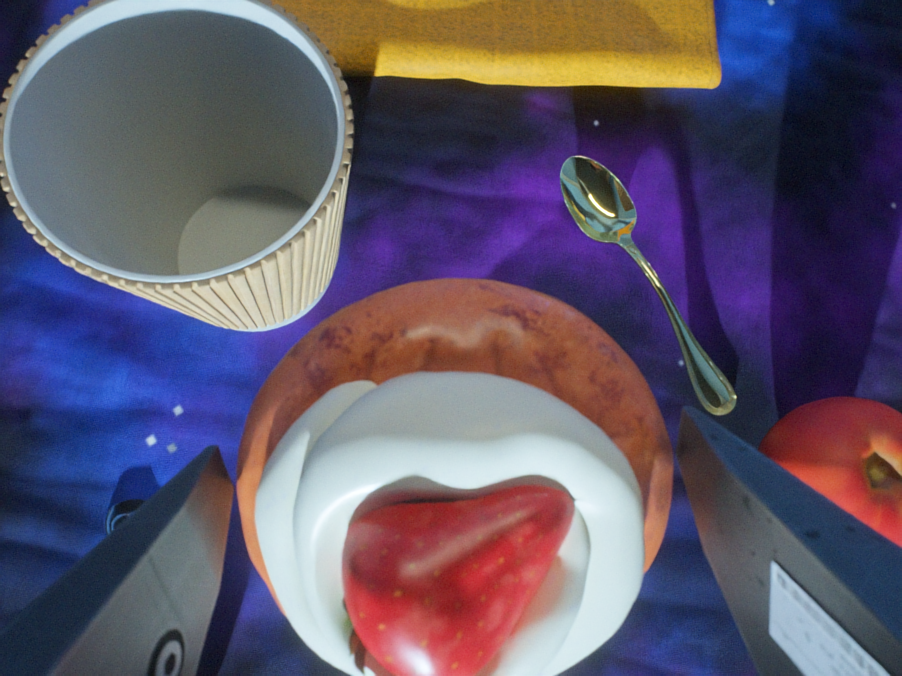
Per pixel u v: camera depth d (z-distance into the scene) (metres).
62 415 0.284
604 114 0.337
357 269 0.308
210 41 0.230
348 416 0.092
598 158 0.331
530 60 0.321
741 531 0.087
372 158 0.323
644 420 0.106
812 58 0.354
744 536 0.087
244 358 0.295
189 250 0.301
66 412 0.284
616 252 0.319
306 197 0.308
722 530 0.093
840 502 0.242
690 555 0.287
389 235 0.314
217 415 0.288
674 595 0.283
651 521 0.107
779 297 0.319
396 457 0.088
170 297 0.204
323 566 0.096
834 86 0.350
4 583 0.267
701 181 0.332
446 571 0.085
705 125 0.340
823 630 0.073
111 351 0.292
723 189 0.331
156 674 0.084
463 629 0.085
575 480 0.091
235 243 0.304
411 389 0.091
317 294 0.281
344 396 0.098
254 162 0.295
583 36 0.329
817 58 0.354
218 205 0.307
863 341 0.317
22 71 0.200
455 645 0.085
